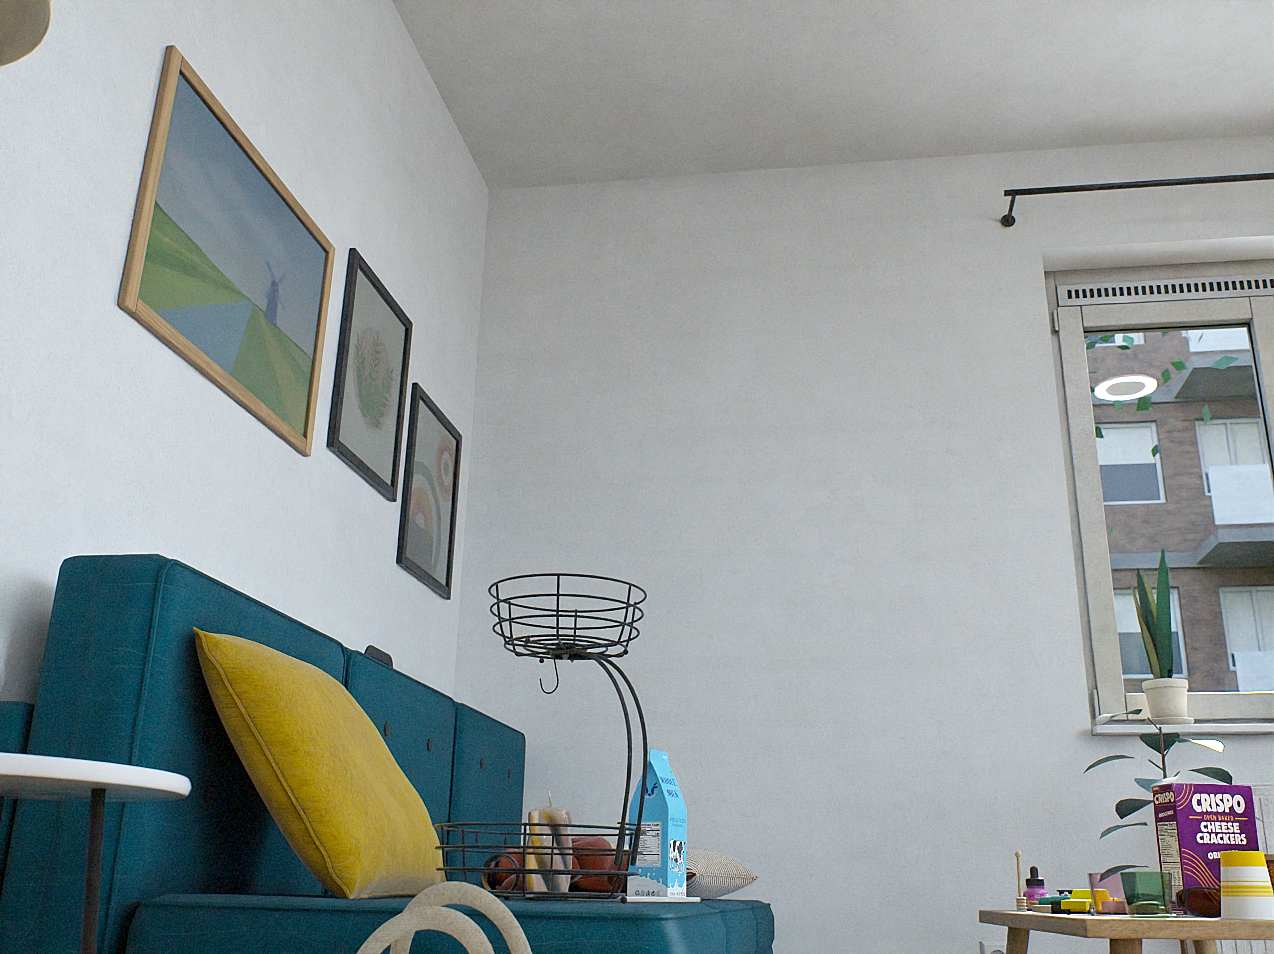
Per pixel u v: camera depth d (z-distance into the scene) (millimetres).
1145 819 3032
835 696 3261
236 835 1702
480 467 3662
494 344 3797
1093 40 3232
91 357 1806
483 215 3920
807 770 3208
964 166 3738
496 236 3931
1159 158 3639
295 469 2484
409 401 3172
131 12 1939
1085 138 3653
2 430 1603
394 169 3120
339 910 1374
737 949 2021
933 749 3174
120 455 1872
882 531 3393
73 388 1760
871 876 3094
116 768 1107
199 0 2157
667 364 3676
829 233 3736
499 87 3478
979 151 3731
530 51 3325
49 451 1700
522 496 3608
